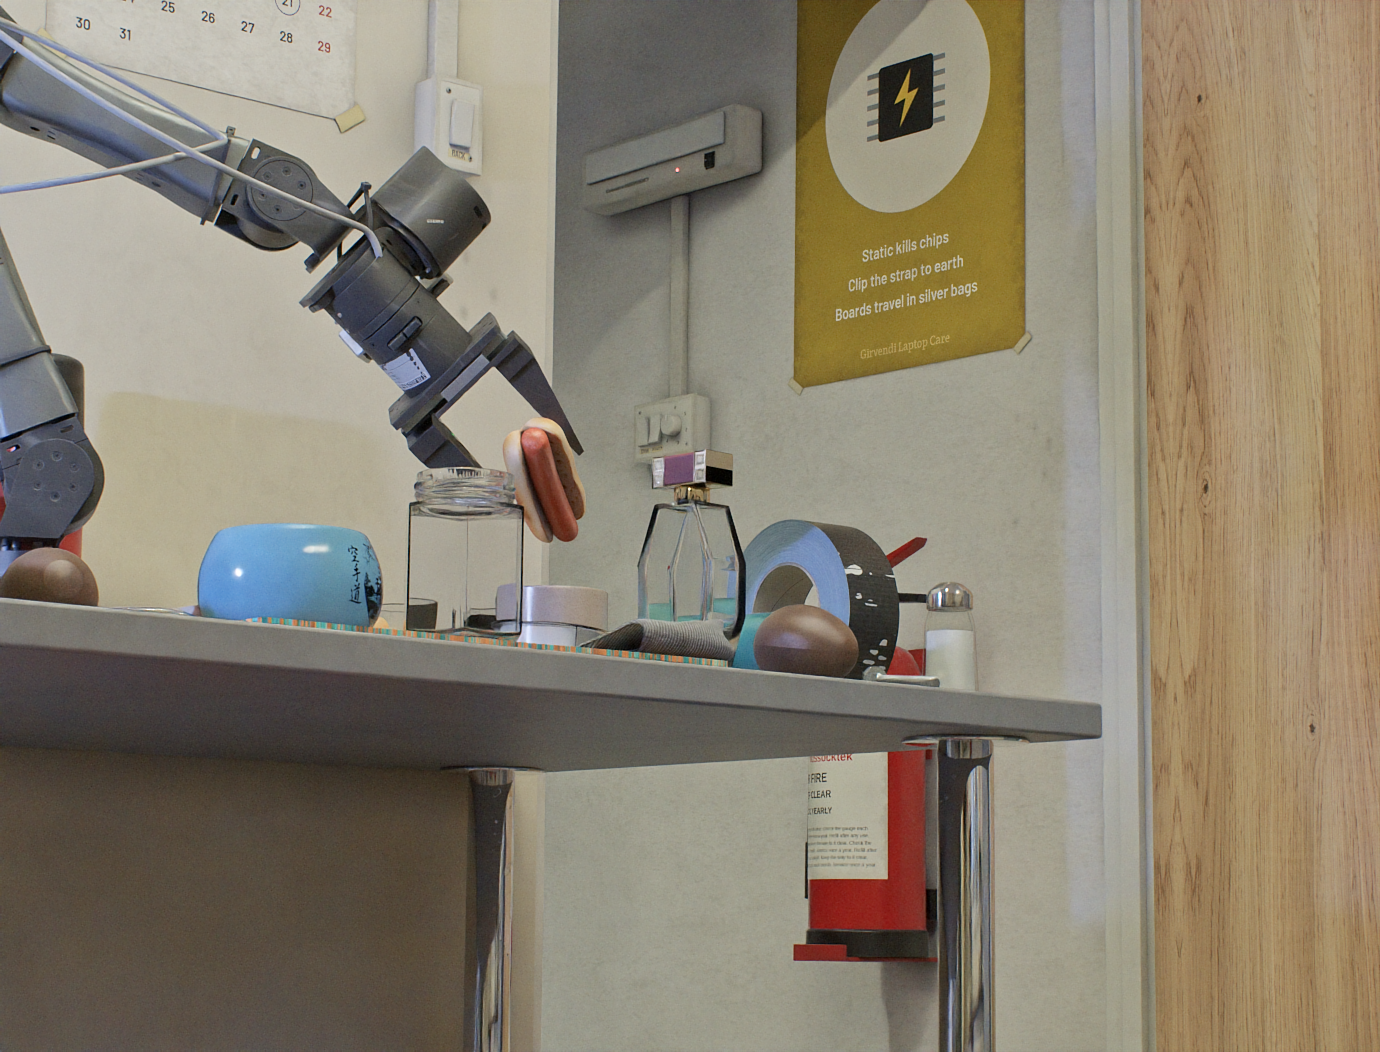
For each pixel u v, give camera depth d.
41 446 1.869
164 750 2.198
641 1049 3.903
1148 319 3.185
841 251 3.762
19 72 1.908
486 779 2.366
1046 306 3.473
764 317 3.867
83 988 2.194
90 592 1.669
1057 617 3.407
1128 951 3.155
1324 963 2.906
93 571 2.238
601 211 4.116
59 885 2.190
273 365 2.371
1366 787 2.887
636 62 4.141
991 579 3.495
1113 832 3.204
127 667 1.517
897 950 3.389
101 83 1.923
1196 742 3.068
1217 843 3.032
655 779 3.940
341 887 2.362
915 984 3.522
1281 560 3.002
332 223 1.945
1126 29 3.300
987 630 3.492
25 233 2.229
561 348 4.206
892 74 3.723
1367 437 2.930
